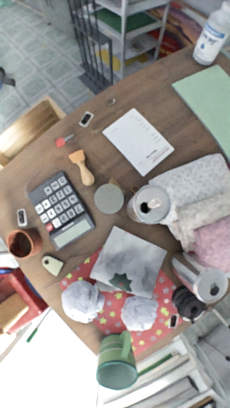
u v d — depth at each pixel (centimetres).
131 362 28.1
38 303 86.2
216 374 82.1
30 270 39.5
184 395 62.7
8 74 139.8
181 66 41.4
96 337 38.2
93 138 40.8
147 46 93.9
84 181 37.6
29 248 39.8
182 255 34.1
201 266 25.5
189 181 33.8
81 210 37.9
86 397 121.2
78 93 135.8
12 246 36.5
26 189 40.6
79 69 137.5
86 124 40.9
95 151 40.6
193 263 28.0
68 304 31.2
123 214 39.6
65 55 138.9
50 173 40.6
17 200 40.5
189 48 41.8
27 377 123.6
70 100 135.7
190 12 70.5
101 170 40.3
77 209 37.9
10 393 122.4
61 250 39.6
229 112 39.4
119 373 31.1
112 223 39.6
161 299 38.2
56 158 40.7
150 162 39.6
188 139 40.2
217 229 29.5
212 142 40.0
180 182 34.1
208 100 39.8
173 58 41.6
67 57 138.7
